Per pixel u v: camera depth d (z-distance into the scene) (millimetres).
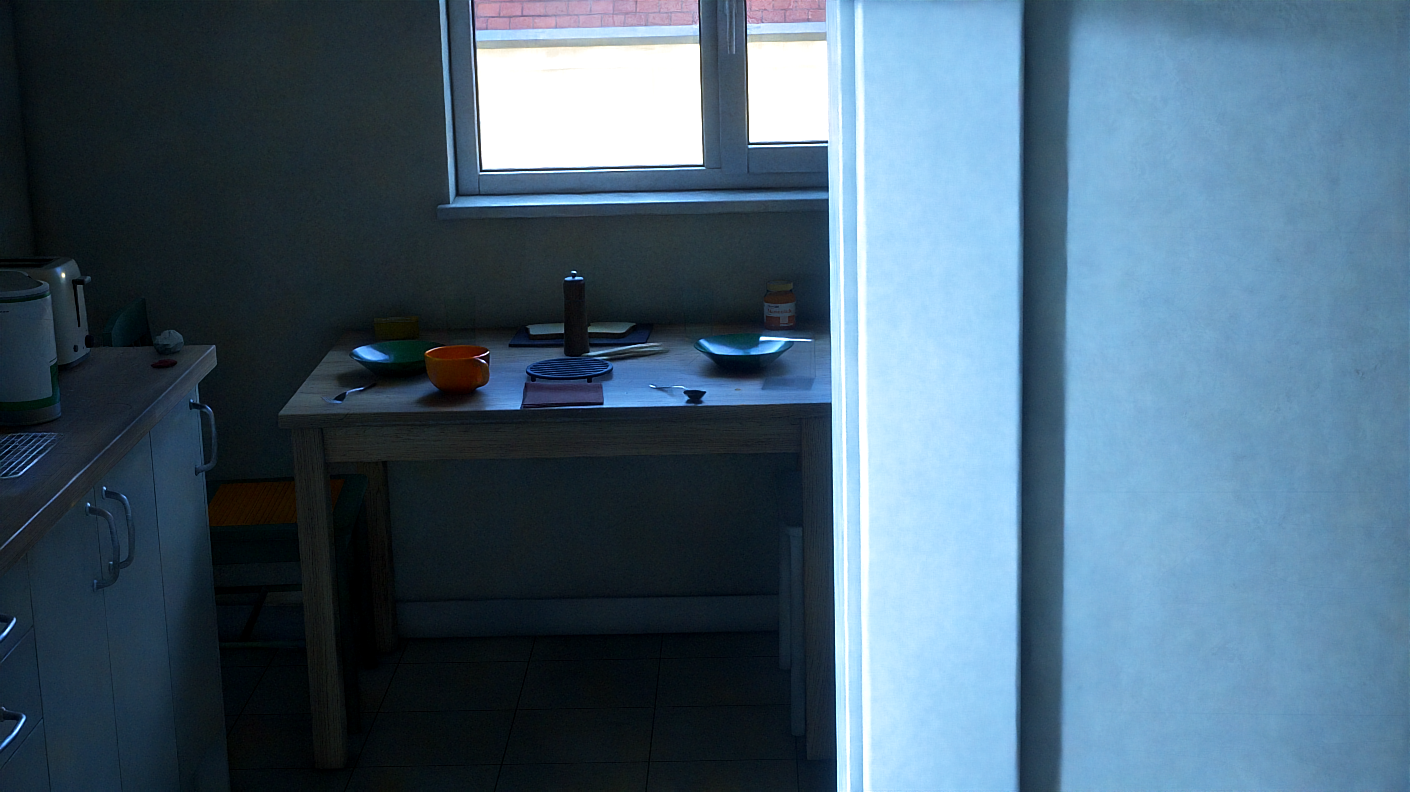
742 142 5217
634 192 5258
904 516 1089
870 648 1104
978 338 1068
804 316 5205
